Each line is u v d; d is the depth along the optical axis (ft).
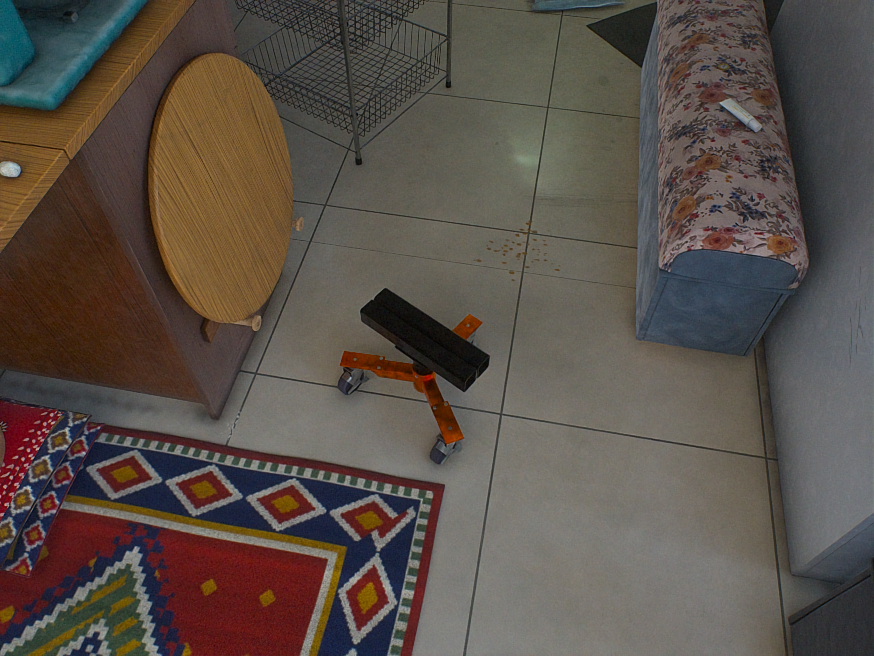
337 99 7.660
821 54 5.410
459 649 4.280
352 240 6.370
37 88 3.154
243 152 4.551
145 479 4.917
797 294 5.158
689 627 4.369
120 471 4.953
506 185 6.836
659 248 4.926
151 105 3.701
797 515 4.598
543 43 8.367
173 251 3.873
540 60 8.149
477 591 4.491
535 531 4.734
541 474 4.987
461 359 4.634
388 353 5.613
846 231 4.522
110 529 4.697
